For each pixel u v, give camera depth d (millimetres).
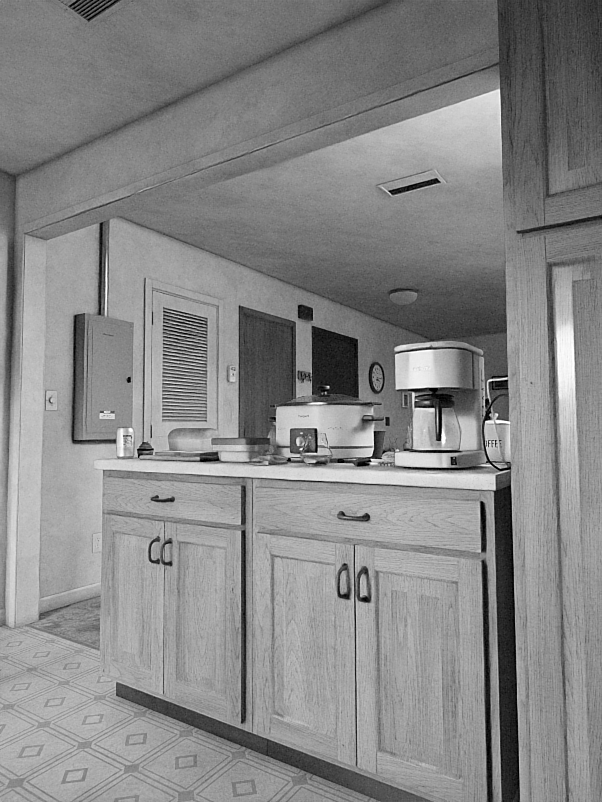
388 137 2658
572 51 1089
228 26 1921
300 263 4661
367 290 5576
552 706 1053
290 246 4228
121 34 1957
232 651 1682
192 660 1772
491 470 1394
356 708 1451
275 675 1600
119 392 3453
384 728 1406
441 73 1690
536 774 1063
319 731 1504
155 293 3868
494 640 1282
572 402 1062
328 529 1516
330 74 1928
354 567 1471
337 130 1953
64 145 2715
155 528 1892
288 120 2020
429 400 1461
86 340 3274
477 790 1267
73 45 2011
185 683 1786
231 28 1931
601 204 1047
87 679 2246
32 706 2027
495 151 2798
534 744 1068
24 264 2953
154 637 1870
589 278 1054
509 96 1171
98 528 3405
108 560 2020
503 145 1174
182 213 3574
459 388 1469
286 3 1819
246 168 2232
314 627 1528
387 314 6743
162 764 1670
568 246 1076
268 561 1623
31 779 1601
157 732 1848
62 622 2912
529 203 1119
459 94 1746
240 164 2199
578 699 1034
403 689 1378
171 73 2173
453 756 1307
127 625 1949
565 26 1098
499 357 8044
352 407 1738
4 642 2645
